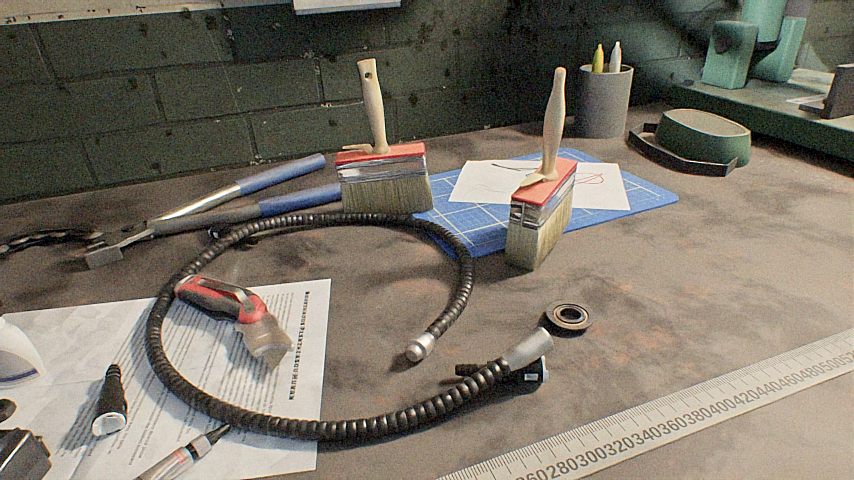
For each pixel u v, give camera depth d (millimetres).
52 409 356
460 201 616
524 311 427
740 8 945
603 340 390
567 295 443
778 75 847
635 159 718
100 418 326
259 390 362
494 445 312
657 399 335
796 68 934
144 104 700
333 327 421
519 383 351
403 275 485
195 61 696
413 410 321
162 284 493
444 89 832
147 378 378
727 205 579
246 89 734
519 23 823
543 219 453
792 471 286
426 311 434
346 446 317
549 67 876
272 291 471
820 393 334
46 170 697
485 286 462
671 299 431
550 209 466
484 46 821
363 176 567
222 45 698
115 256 535
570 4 836
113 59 665
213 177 742
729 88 827
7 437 292
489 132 862
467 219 574
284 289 473
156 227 571
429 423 329
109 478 304
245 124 755
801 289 434
